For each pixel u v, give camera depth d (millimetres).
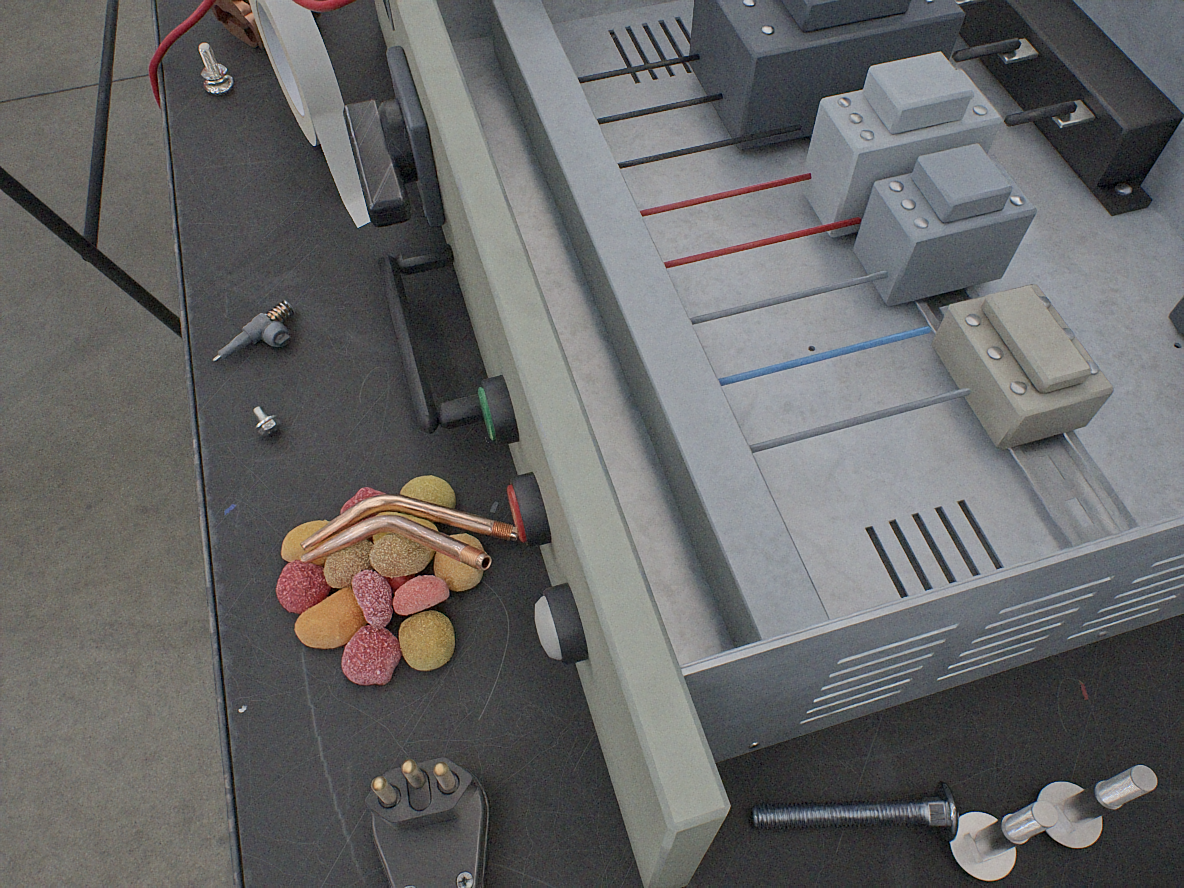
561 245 540
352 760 389
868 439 469
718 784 254
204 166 580
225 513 451
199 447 475
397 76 468
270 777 386
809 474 458
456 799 348
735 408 479
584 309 515
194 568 1314
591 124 531
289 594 417
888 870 366
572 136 525
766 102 543
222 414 481
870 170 492
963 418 475
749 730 357
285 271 533
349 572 419
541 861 368
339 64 632
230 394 488
